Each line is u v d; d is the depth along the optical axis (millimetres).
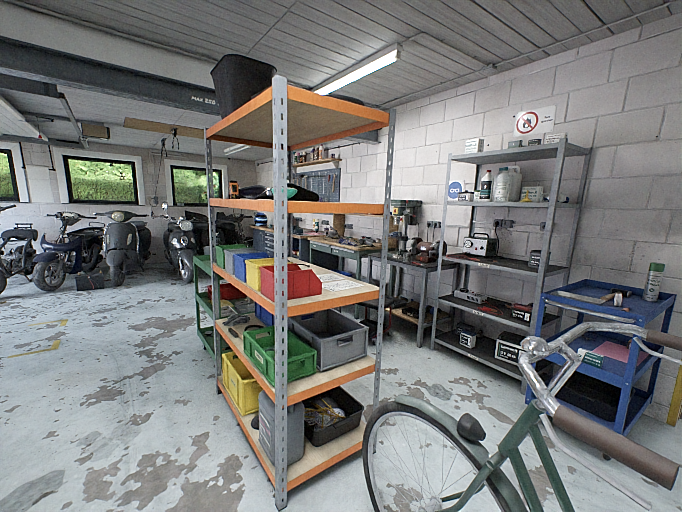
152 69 2466
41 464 1611
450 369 2621
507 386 2407
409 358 2782
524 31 2079
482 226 2949
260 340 1714
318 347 1518
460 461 1690
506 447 798
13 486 1494
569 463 1713
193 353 2754
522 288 2710
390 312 3170
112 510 1384
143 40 2326
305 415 1793
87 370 2454
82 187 6969
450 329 3262
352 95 3357
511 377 2537
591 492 1549
